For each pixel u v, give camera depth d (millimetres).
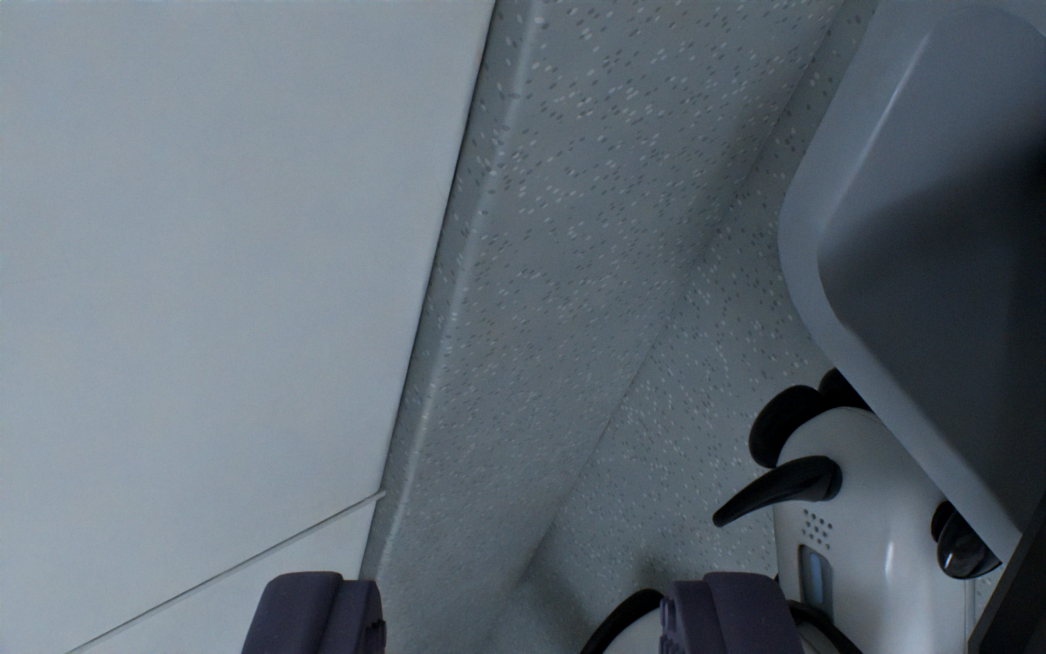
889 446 292
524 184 291
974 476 196
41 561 251
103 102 153
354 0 164
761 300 390
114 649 320
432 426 391
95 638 305
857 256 210
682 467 475
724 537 470
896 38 172
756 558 456
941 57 174
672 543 507
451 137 207
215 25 153
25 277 173
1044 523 181
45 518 237
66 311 185
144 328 201
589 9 245
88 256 177
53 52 142
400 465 420
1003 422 200
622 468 517
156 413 227
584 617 618
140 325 200
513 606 698
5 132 148
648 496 508
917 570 288
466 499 481
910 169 201
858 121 185
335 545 352
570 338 397
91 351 198
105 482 239
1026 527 187
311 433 276
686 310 428
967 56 178
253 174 184
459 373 367
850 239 208
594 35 254
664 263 389
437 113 198
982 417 201
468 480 461
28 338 185
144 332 202
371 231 217
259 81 167
